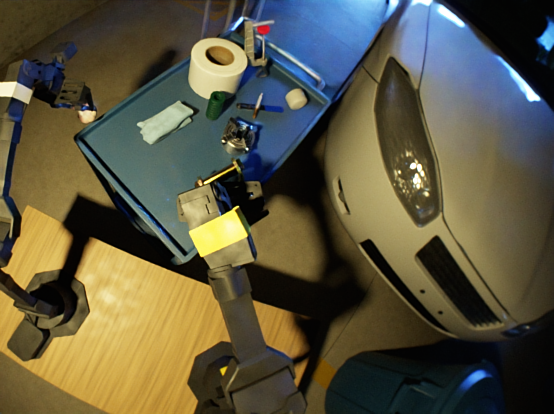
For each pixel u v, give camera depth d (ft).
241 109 2.256
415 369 1.703
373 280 3.548
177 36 6.454
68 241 2.482
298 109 2.219
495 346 1.964
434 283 1.915
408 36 2.368
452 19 2.244
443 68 2.042
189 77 2.358
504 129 1.493
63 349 2.026
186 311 2.124
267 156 2.042
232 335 0.901
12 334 1.947
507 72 1.646
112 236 4.416
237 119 2.213
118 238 4.394
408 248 2.146
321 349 3.198
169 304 2.165
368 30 6.469
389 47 2.523
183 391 1.794
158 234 1.781
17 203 4.792
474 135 1.682
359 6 7.110
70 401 3.194
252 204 1.311
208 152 2.098
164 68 5.968
